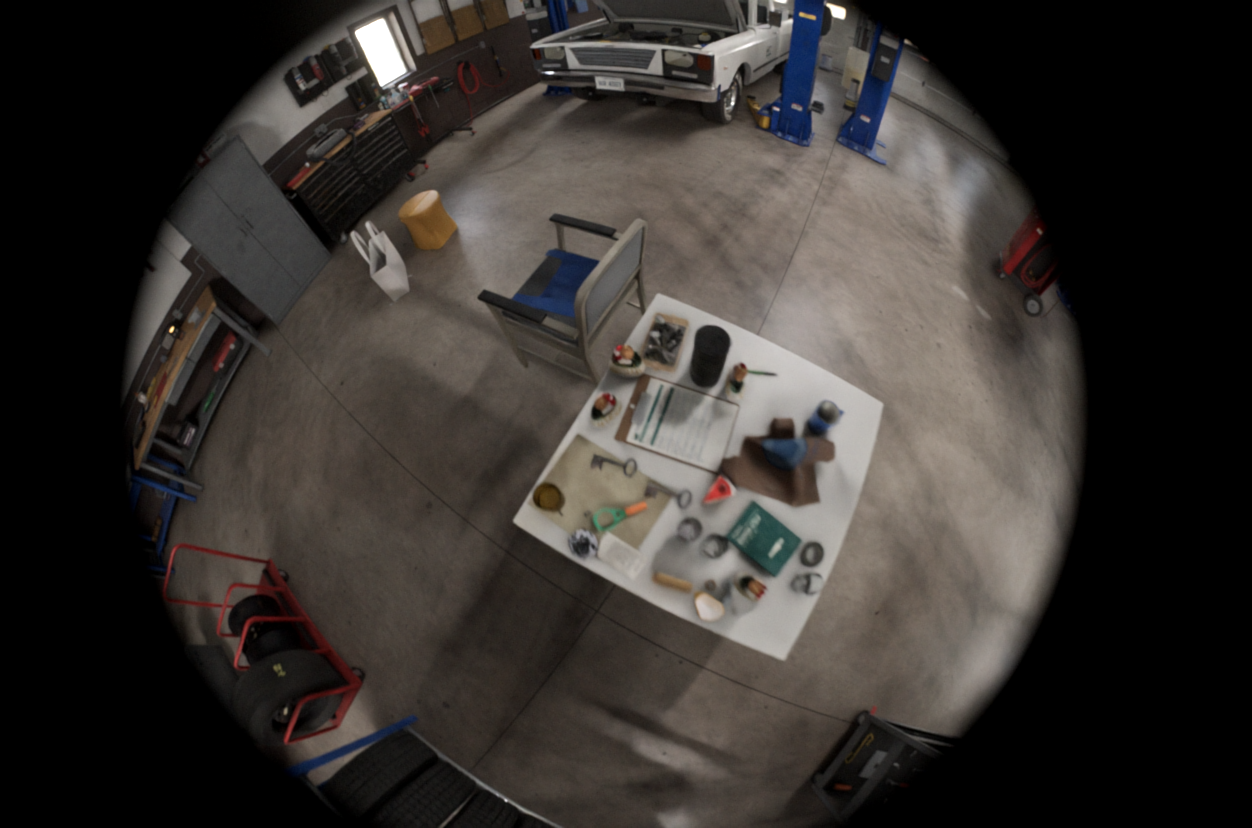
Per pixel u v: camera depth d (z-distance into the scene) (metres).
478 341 2.250
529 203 2.729
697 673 1.456
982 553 1.359
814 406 1.115
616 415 1.152
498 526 1.827
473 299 2.388
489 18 2.604
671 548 1.016
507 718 1.432
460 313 2.357
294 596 1.738
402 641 1.620
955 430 1.680
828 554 0.943
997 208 2.504
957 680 1.084
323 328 2.553
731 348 1.221
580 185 2.752
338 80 1.910
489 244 2.585
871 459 1.719
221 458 2.252
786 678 1.373
